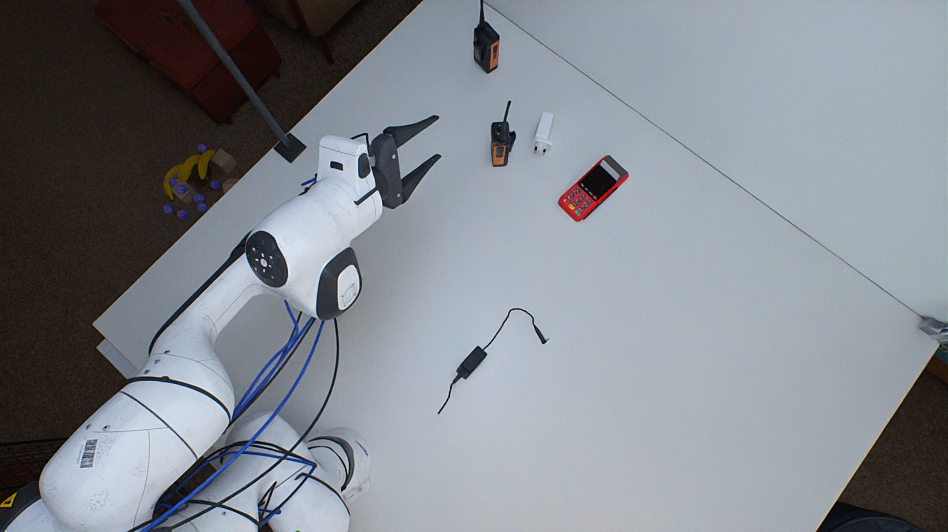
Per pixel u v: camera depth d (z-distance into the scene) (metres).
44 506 0.537
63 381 1.923
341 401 1.209
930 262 1.093
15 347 1.954
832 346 1.223
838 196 1.125
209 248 1.298
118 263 2.024
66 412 1.897
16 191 2.099
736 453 1.171
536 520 1.145
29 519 0.526
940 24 0.751
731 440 1.178
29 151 2.138
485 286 1.267
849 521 1.395
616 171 1.283
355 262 0.693
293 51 2.229
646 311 1.247
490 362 1.225
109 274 2.014
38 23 2.278
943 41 0.765
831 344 1.224
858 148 1.000
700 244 1.284
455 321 1.248
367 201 0.691
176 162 2.118
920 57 0.802
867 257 1.206
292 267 0.610
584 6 1.203
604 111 1.370
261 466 0.780
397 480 1.168
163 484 0.532
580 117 1.367
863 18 0.815
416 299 1.262
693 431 1.183
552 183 1.325
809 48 0.913
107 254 2.033
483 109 1.376
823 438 1.176
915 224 1.045
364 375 1.222
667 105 1.270
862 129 0.963
